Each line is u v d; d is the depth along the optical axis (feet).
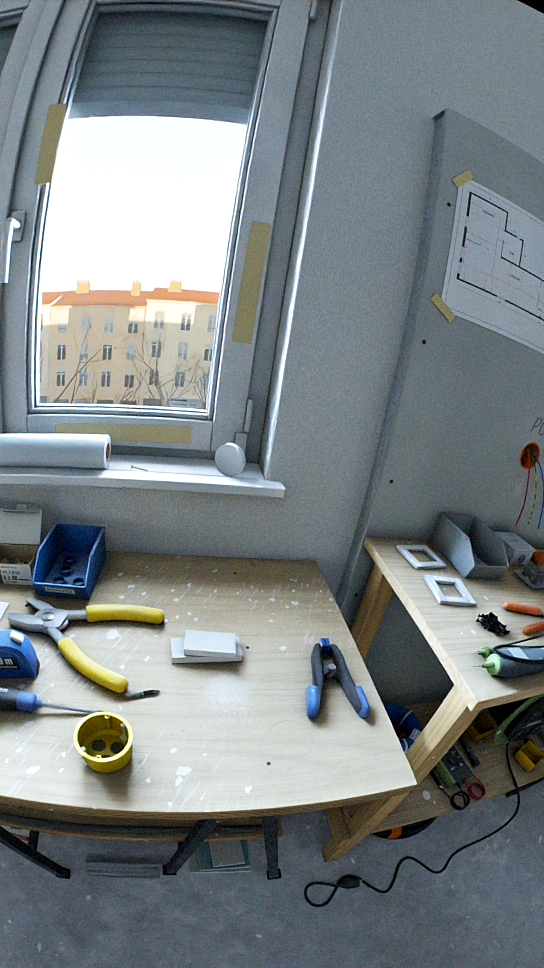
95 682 1.708
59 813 2.435
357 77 1.234
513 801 3.474
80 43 1.005
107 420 2.538
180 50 1.305
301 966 2.020
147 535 2.739
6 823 2.214
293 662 2.030
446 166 1.456
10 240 1.660
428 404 2.280
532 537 3.001
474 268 1.818
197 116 1.680
